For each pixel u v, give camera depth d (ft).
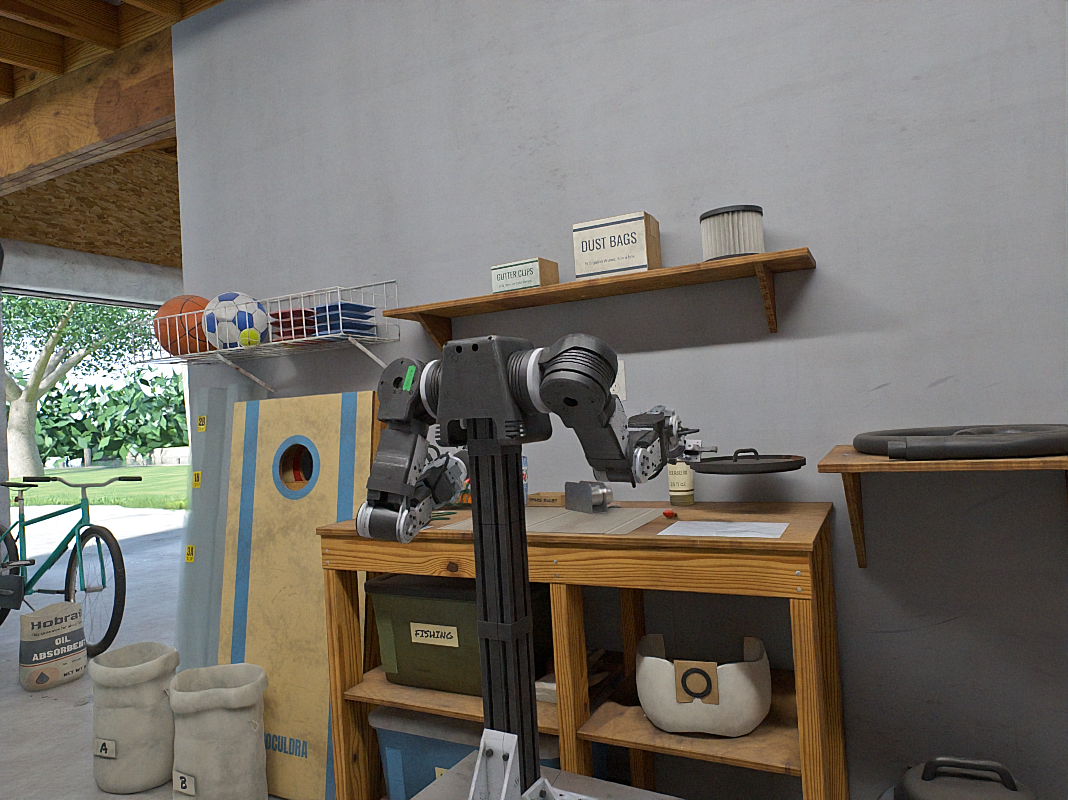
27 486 13.494
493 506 3.526
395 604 5.948
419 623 5.844
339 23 8.052
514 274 6.452
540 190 6.893
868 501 5.584
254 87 8.678
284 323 7.474
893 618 5.507
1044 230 5.056
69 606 11.217
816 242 5.750
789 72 5.839
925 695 5.410
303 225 8.318
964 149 5.277
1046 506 5.058
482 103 7.190
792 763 4.350
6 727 9.192
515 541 3.563
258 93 8.647
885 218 5.520
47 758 8.221
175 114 9.351
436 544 5.448
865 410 5.591
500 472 3.501
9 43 9.845
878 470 4.082
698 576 4.522
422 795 4.011
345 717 5.937
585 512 5.832
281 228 8.480
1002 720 5.184
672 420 4.372
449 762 5.677
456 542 5.364
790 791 5.861
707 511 5.594
